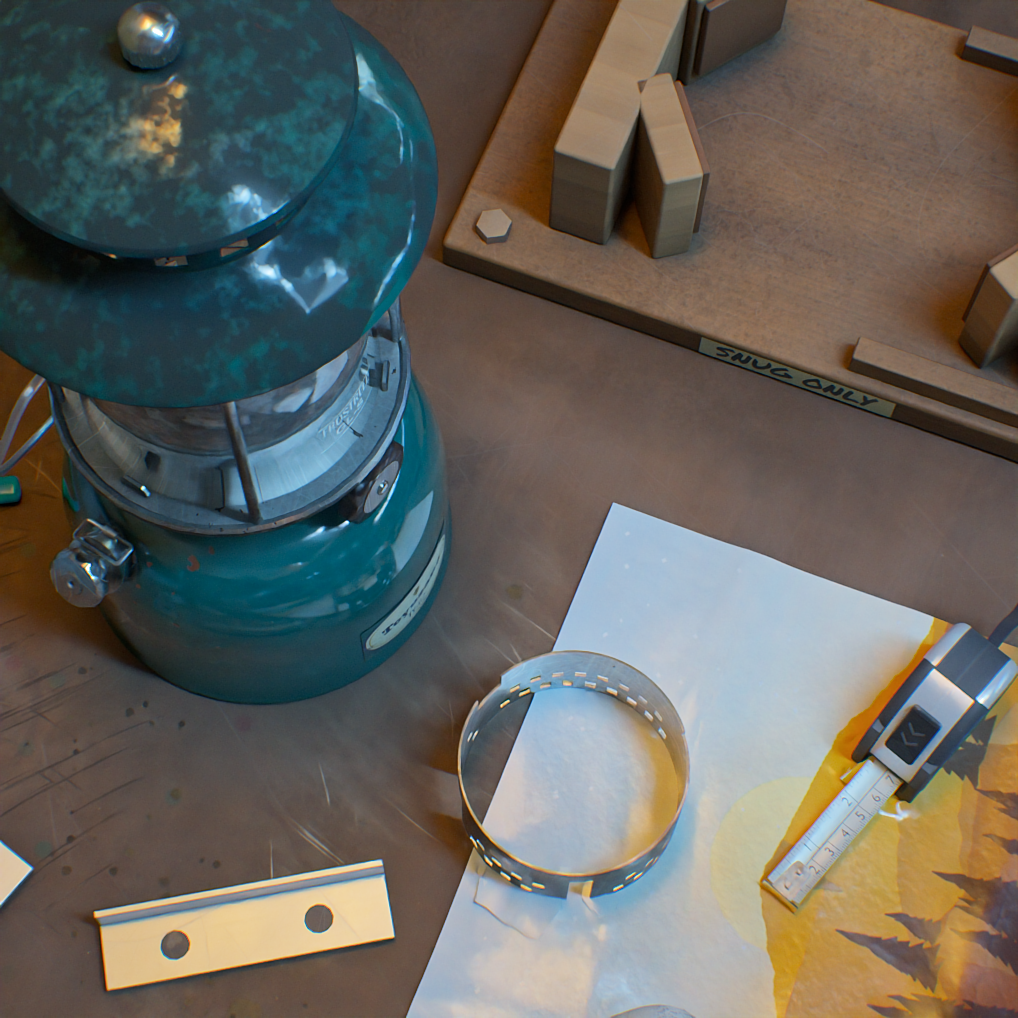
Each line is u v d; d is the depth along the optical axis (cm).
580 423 92.5
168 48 56.8
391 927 83.0
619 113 88.8
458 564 89.8
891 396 91.1
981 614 89.2
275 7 59.4
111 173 57.1
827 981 82.7
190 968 82.2
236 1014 82.1
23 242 61.2
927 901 84.0
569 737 86.5
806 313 92.6
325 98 58.8
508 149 95.7
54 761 86.1
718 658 87.8
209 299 60.5
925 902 84.0
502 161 95.4
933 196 95.0
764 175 95.3
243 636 80.3
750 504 91.1
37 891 83.9
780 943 83.3
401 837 85.0
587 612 88.7
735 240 94.0
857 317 92.5
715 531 90.5
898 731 82.7
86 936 83.3
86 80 57.8
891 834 85.1
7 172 57.9
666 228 91.1
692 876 84.3
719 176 95.3
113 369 60.7
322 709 87.1
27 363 61.4
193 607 79.3
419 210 63.2
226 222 57.4
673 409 92.8
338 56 59.5
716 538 90.4
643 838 84.9
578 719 86.8
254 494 71.0
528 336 94.2
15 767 85.9
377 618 83.2
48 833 84.9
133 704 87.1
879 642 88.4
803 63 97.8
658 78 89.6
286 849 84.8
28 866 83.7
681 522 90.7
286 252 61.1
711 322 92.3
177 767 86.0
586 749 86.3
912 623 88.7
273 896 83.4
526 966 82.5
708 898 84.0
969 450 92.2
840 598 89.1
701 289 93.0
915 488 91.5
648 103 89.1
